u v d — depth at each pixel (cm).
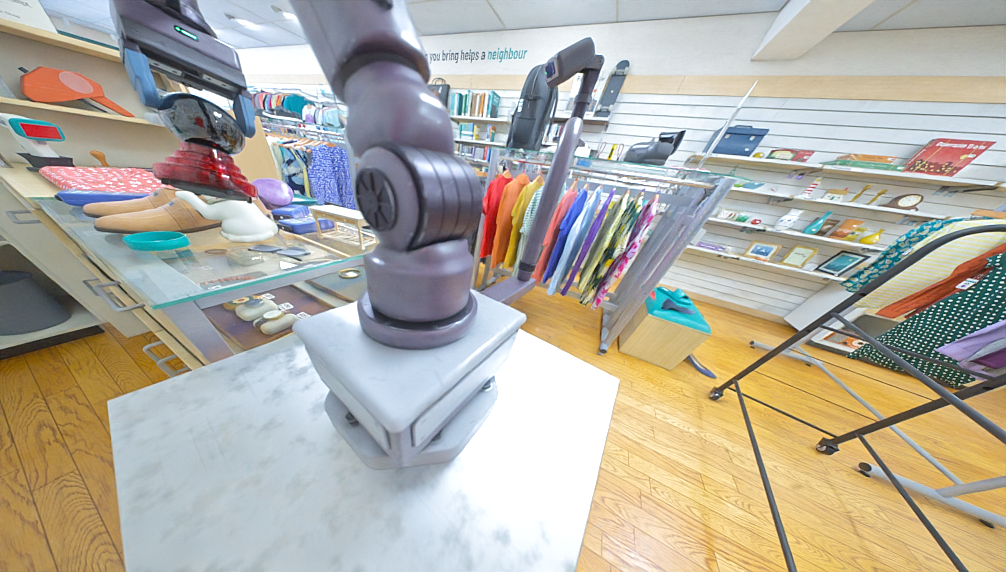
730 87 202.6
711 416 130.9
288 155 199.1
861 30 165.3
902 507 101.7
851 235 208.2
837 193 194.1
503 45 262.8
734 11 183.7
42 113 81.0
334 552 20.0
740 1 174.2
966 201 177.5
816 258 227.5
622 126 247.4
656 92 224.0
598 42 228.0
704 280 279.0
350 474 25.0
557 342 170.9
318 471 24.8
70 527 63.8
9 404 86.9
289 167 202.8
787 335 239.2
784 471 108.4
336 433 28.4
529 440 31.1
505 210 136.9
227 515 21.0
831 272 214.2
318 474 24.6
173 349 53.1
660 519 85.0
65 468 73.9
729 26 190.2
